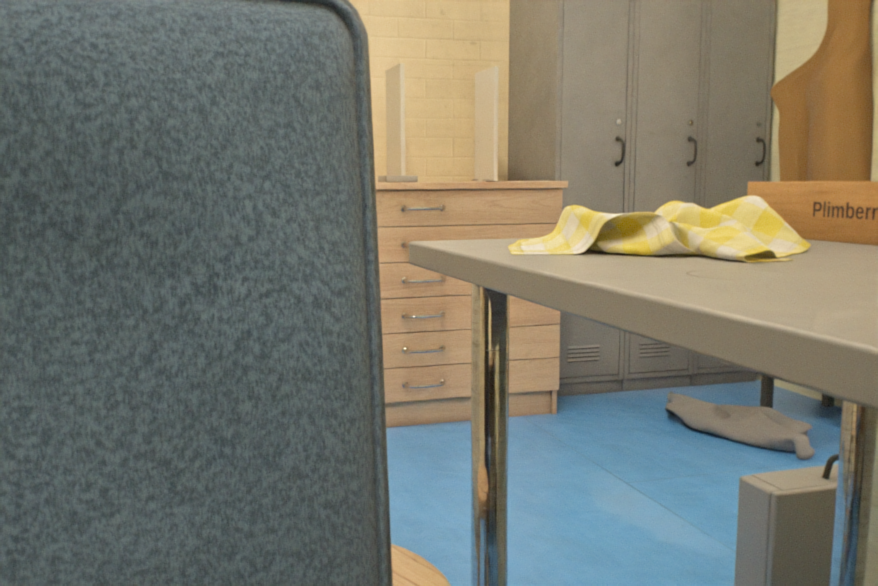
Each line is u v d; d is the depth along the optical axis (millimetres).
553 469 2492
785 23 3334
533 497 2274
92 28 371
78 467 377
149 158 377
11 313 367
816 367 370
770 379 3065
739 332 418
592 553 1935
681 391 3400
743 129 3384
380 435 442
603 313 544
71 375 376
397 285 2832
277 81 406
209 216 391
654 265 668
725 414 2925
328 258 418
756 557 1491
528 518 2134
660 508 2196
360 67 429
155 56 381
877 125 1123
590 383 3358
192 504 397
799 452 2567
